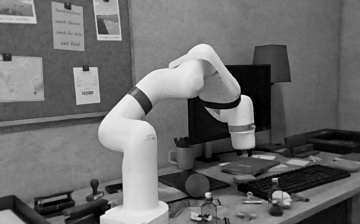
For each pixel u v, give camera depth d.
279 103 2.130
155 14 1.510
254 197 1.171
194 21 1.654
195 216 1.011
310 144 1.779
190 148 1.515
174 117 1.614
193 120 1.372
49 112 1.237
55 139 1.270
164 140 1.585
